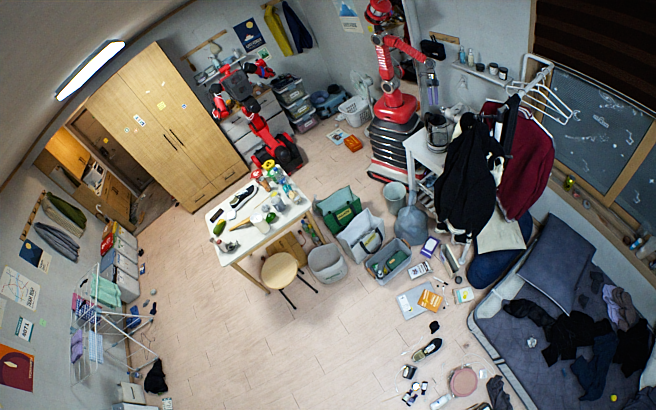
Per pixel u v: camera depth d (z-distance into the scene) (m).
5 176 1.750
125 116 2.352
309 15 2.738
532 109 1.107
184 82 2.411
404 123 1.860
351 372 1.723
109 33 0.943
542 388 0.827
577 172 1.032
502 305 1.244
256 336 2.221
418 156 1.688
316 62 3.376
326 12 2.408
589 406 0.573
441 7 1.189
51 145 2.788
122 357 2.567
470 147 0.887
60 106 2.073
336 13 2.281
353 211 2.218
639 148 0.471
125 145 2.554
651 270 0.505
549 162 0.773
